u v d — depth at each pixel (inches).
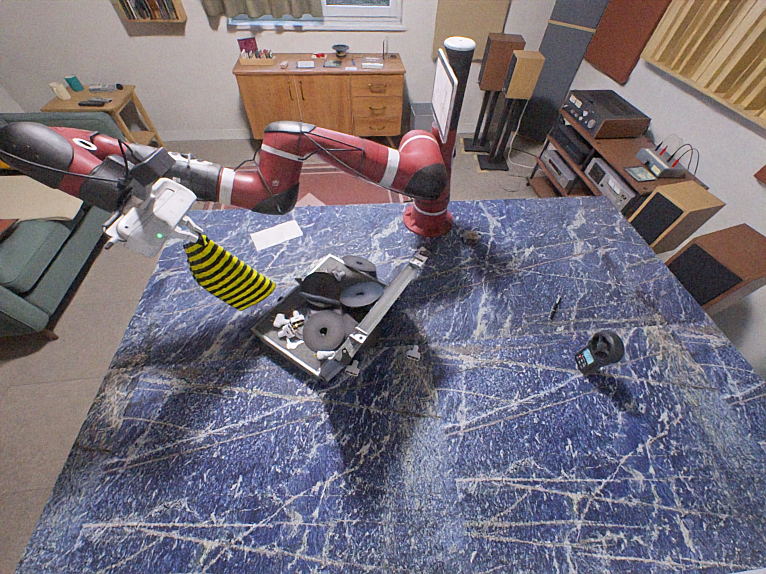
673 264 46.45
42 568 24.04
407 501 27.50
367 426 31.14
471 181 111.99
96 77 102.57
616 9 90.39
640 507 27.86
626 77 89.81
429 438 30.68
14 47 94.16
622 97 92.73
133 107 110.86
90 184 21.77
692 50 71.50
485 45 107.51
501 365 35.64
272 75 94.33
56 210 68.44
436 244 47.18
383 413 31.96
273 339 34.22
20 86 101.96
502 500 27.80
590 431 31.63
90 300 75.68
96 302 75.40
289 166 29.98
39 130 20.36
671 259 46.67
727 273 40.66
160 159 21.99
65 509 26.28
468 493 28.03
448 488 28.20
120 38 95.54
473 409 32.53
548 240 48.64
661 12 78.11
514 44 95.73
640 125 78.46
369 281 39.64
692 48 71.43
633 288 43.34
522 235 49.12
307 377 33.95
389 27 100.88
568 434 31.38
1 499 51.62
